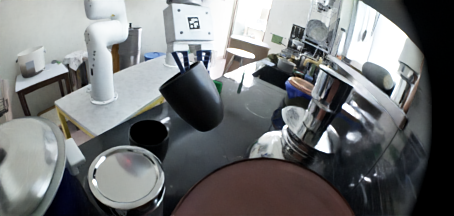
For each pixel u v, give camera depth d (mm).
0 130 139
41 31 1052
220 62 4051
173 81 244
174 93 253
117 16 540
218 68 3620
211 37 299
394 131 123
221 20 3519
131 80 840
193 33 278
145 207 186
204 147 488
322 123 232
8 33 744
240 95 807
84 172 348
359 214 135
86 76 1549
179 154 453
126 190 196
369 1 82
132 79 851
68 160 207
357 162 218
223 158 462
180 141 494
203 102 259
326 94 210
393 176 95
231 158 465
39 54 988
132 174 217
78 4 1231
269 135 337
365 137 220
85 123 526
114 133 477
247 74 1107
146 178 217
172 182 378
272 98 848
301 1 2601
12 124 160
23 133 153
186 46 284
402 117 102
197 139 512
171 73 979
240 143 522
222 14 3431
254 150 327
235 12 3705
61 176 148
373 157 167
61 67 1194
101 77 576
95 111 590
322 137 239
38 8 897
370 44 389
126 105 651
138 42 1640
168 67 1054
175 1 259
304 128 254
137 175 218
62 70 1141
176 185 372
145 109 690
